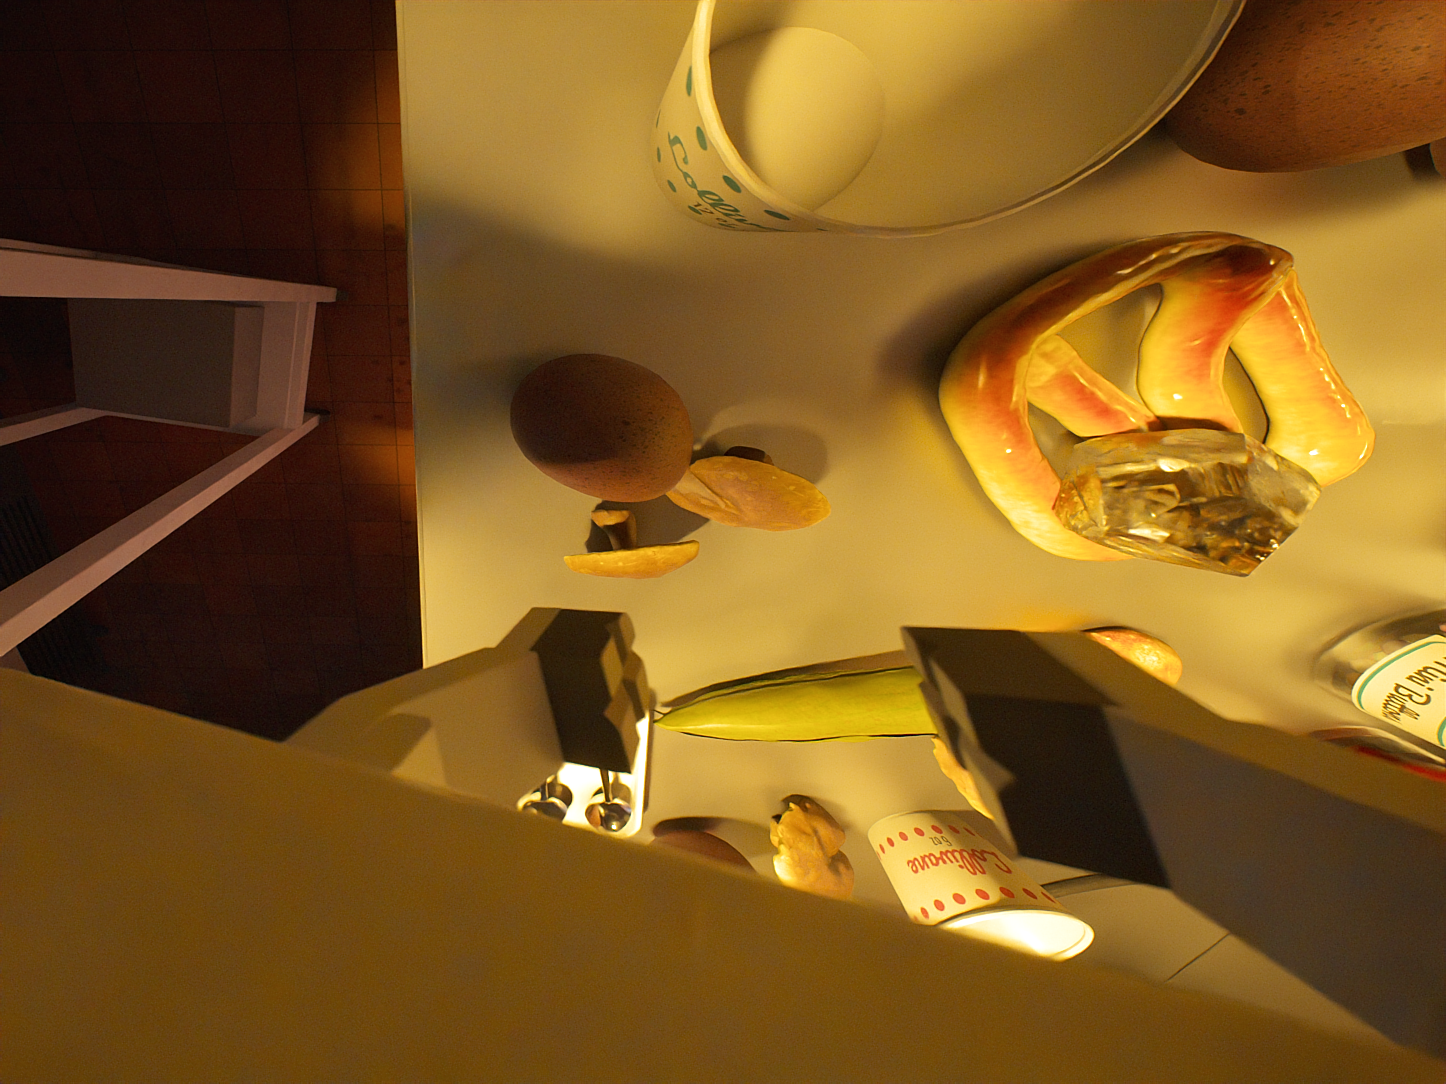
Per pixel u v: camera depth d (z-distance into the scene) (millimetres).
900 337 178
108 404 808
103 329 756
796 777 283
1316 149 121
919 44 130
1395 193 156
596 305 175
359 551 1308
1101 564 218
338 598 1377
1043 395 173
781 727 223
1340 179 155
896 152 144
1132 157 154
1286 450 183
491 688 54
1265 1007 328
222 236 989
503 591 231
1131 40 99
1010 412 169
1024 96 115
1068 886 317
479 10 142
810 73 143
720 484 168
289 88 884
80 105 901
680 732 245
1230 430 164
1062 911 241
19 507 1093
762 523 171
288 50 861
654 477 144
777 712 225
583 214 163
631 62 146
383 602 1380
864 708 216
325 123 905
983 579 222
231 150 926
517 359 184
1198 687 247
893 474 201
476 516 214
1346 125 115
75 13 845
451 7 142
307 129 909
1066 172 100
